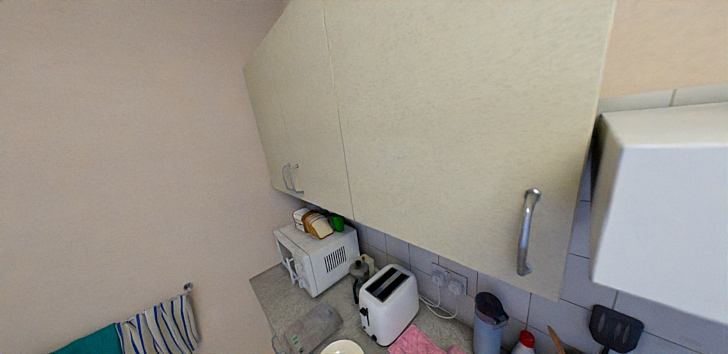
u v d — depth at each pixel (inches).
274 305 40.81
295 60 26.21
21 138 27.43
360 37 17.41
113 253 34.30
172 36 35.88
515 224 12.52
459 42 12.06
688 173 4.59
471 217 14.48
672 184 4.78
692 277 4.93
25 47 26.84
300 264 39.69
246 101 44.81
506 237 13.11
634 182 5.19
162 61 35.43
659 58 14.10
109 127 32.38
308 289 41.31
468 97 12.51
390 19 14.91
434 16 12.68
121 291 35.47
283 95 31.65
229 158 43.95
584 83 8.95
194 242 41.60
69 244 31.14
